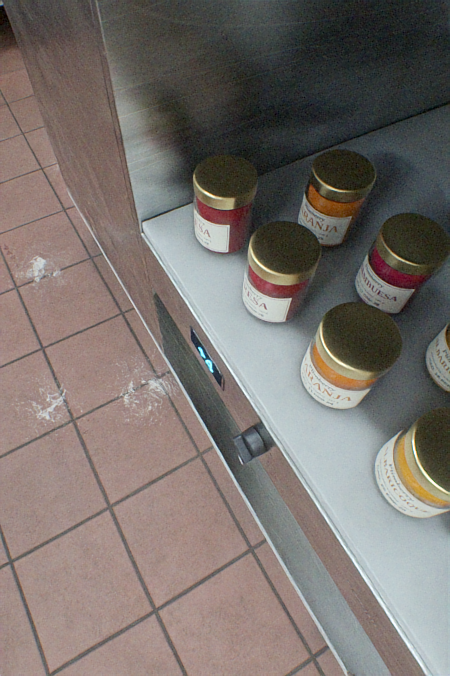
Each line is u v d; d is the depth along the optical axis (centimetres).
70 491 85.1
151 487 85.6
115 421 92.2
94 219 83.6
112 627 73.8
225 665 71.3
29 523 82.0
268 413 39.5
